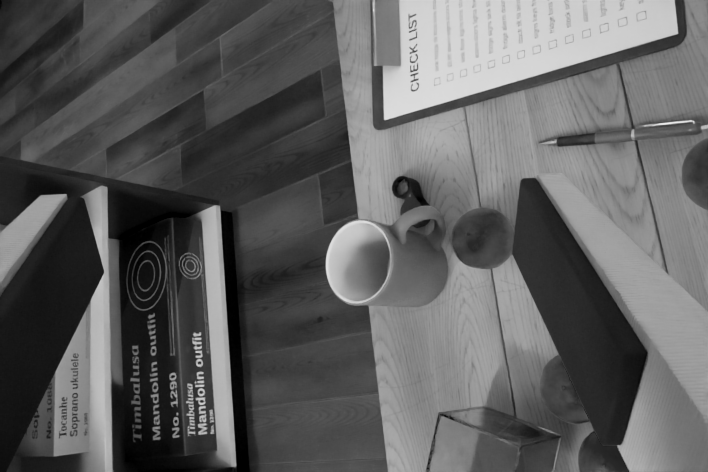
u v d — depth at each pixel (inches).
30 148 124.62
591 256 2.50
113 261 87.70
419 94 27.13
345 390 68.60
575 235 2.66
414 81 27.38
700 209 19.98
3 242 2.67
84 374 65.37
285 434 73.30
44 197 3.02
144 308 78.79
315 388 71.29
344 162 72.63
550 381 20.31
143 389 76.89
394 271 22.55
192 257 78.13
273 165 80.06
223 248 81.37
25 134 126.82
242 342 79.72
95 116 109.98
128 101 103.75
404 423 25.84
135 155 100.47
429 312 25.73
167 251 77.18
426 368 25.51
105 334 65.39
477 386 24.02
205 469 72.40
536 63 23.90
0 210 73.03
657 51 21.31
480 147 25.17
